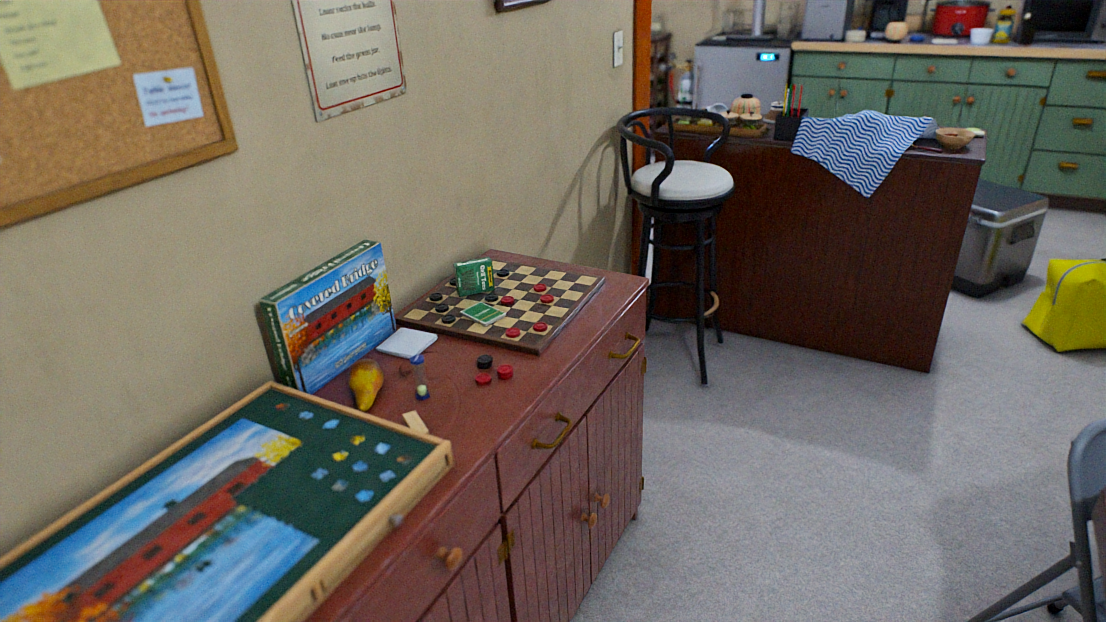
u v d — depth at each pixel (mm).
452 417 1319
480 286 1719
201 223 1210
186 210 1181
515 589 1432
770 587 1934
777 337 3030
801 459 2381
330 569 969
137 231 1114
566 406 1478
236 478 1126
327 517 1044
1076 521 1265
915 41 4185
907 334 2753
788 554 2031
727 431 2528
